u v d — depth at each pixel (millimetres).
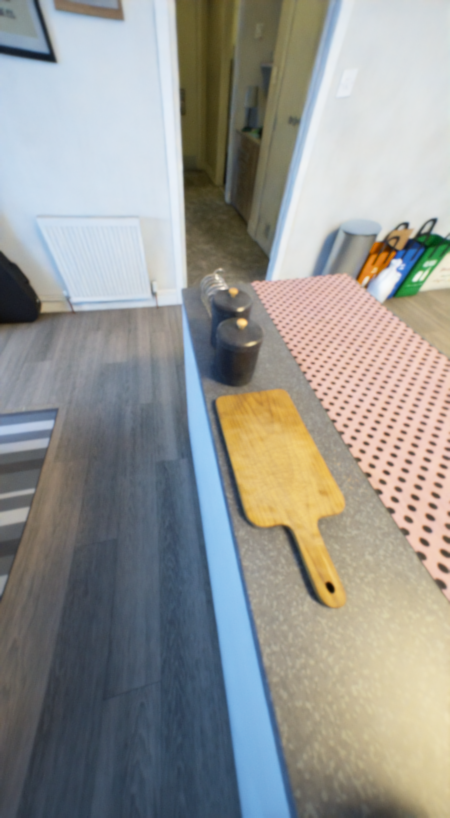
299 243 2284
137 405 1701
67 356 2005
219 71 4480
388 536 404
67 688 941
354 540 398
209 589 1088
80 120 1600
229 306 583
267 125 2950
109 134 1648
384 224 2302
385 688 314
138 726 894
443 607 358
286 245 2264
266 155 2980
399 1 1552
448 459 486
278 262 2363
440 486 454
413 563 384
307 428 525
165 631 1013
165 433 1563
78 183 1782
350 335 723
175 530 1222
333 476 460
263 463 457
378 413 550
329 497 422
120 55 1478
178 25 4904
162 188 1856
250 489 427
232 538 418
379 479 458
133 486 1353
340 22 1534
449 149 2024
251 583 362
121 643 996
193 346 694
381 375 623
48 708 921
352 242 2056
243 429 503
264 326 752
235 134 3987
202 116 5591
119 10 1393
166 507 1287
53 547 1183
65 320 2312
